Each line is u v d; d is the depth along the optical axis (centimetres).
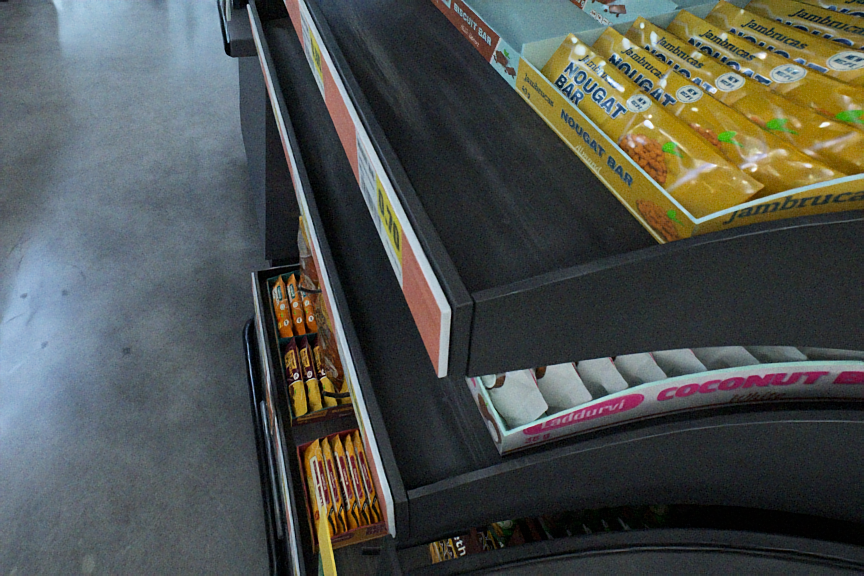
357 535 76.5
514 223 26.4
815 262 22.3
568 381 32.8
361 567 76.1
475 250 25.4
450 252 25.5
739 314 24.0
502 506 31.8
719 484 34.5
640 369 33.2
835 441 31.9
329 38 35.2
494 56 36.3
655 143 25.5
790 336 25.6
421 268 21.4
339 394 67.8
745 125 25.0
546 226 26.1
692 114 26.6
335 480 79.6
